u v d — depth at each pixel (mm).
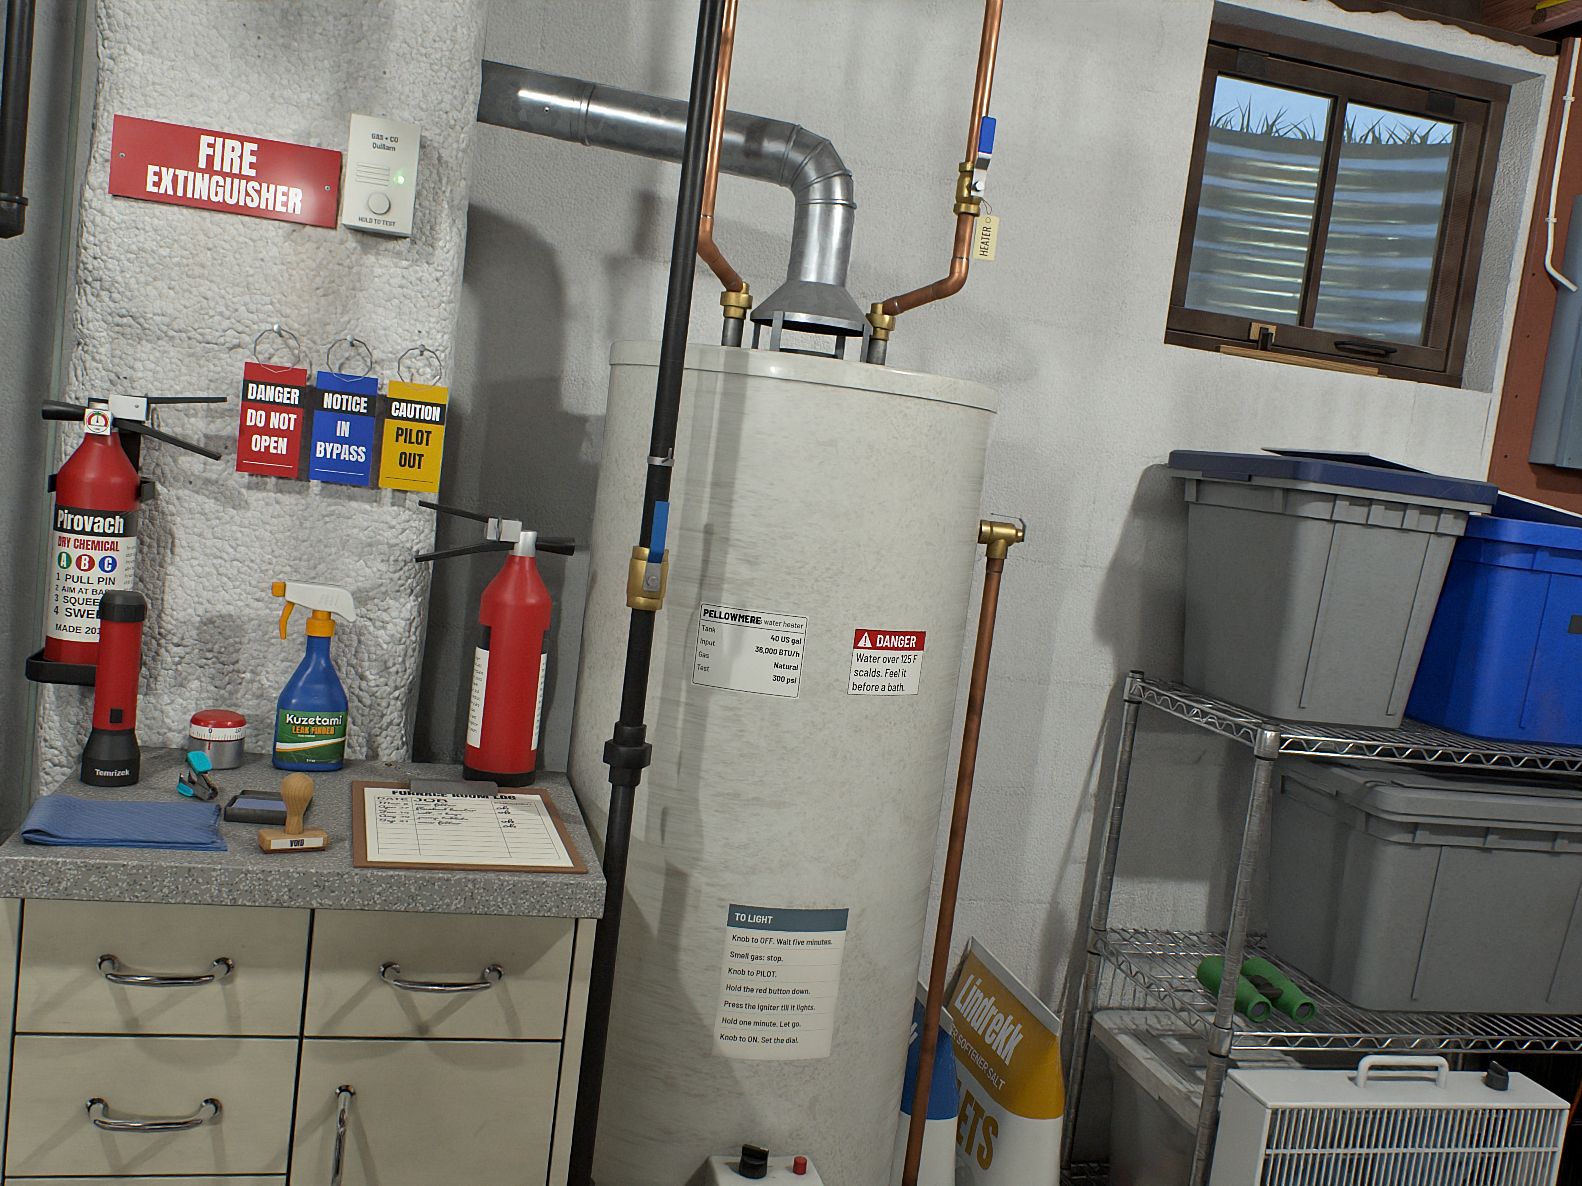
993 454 2453
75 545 1609
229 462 1734
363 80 1717
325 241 1730
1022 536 2009
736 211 2292
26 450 2086
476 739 1756
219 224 1699
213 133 1680
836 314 1836
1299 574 2150
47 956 1362
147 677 1744
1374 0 2539
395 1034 1453
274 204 1706
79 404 1703
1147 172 2455
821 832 1731
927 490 1734
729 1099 1750
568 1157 1515
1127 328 2483
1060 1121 2231
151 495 1693
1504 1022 2836
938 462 1739
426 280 1764
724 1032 1740
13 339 2063
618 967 1775
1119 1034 2467
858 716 1729
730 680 1700
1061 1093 2224
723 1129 1754
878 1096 1861
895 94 2331
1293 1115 2041
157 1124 1364
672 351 1564
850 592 1701
